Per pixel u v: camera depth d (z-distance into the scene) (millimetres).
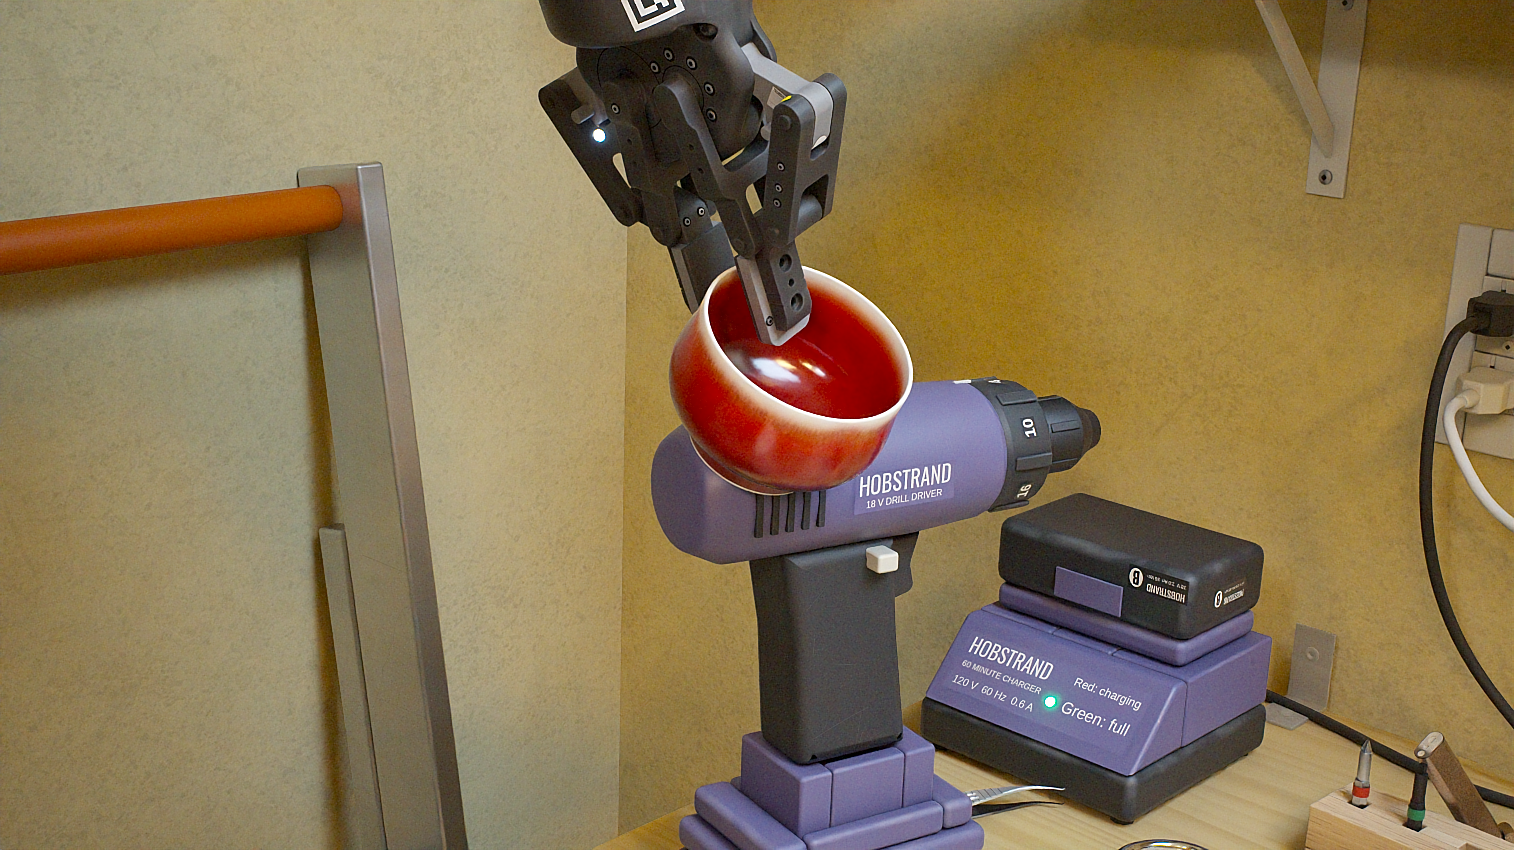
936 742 1010
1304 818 956
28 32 1057
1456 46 970
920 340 1245
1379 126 1006
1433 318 1005
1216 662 970
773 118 634
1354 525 1058
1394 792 986
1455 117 977
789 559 762
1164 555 969
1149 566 959
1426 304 1006
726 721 1442
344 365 1202
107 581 1168
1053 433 820
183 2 1120
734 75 639
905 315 1249
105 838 1208
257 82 1166
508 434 1376
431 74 1258
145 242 1082
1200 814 956
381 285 1171
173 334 1163
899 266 1245
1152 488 1144
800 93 632
